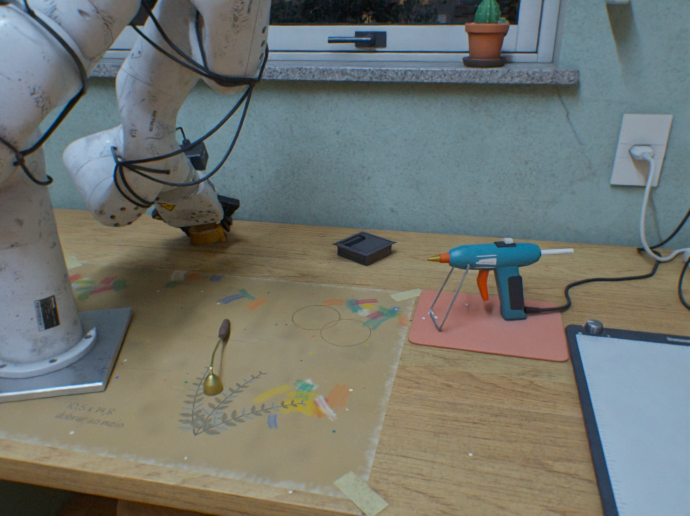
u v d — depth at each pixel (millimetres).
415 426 587
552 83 912
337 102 1025
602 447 546
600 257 967
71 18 526
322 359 698
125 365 691
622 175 969
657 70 901
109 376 671
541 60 995
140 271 932
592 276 901
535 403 619
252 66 665
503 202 1039
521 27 995
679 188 968
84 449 561
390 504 497
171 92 704
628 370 657
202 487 517
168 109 722
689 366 664
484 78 929
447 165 1032
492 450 555
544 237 1051
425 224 1088
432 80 947
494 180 1026
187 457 550
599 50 905
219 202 962
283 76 995
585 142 967
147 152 717
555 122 964
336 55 1062
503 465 537
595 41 901
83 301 840
